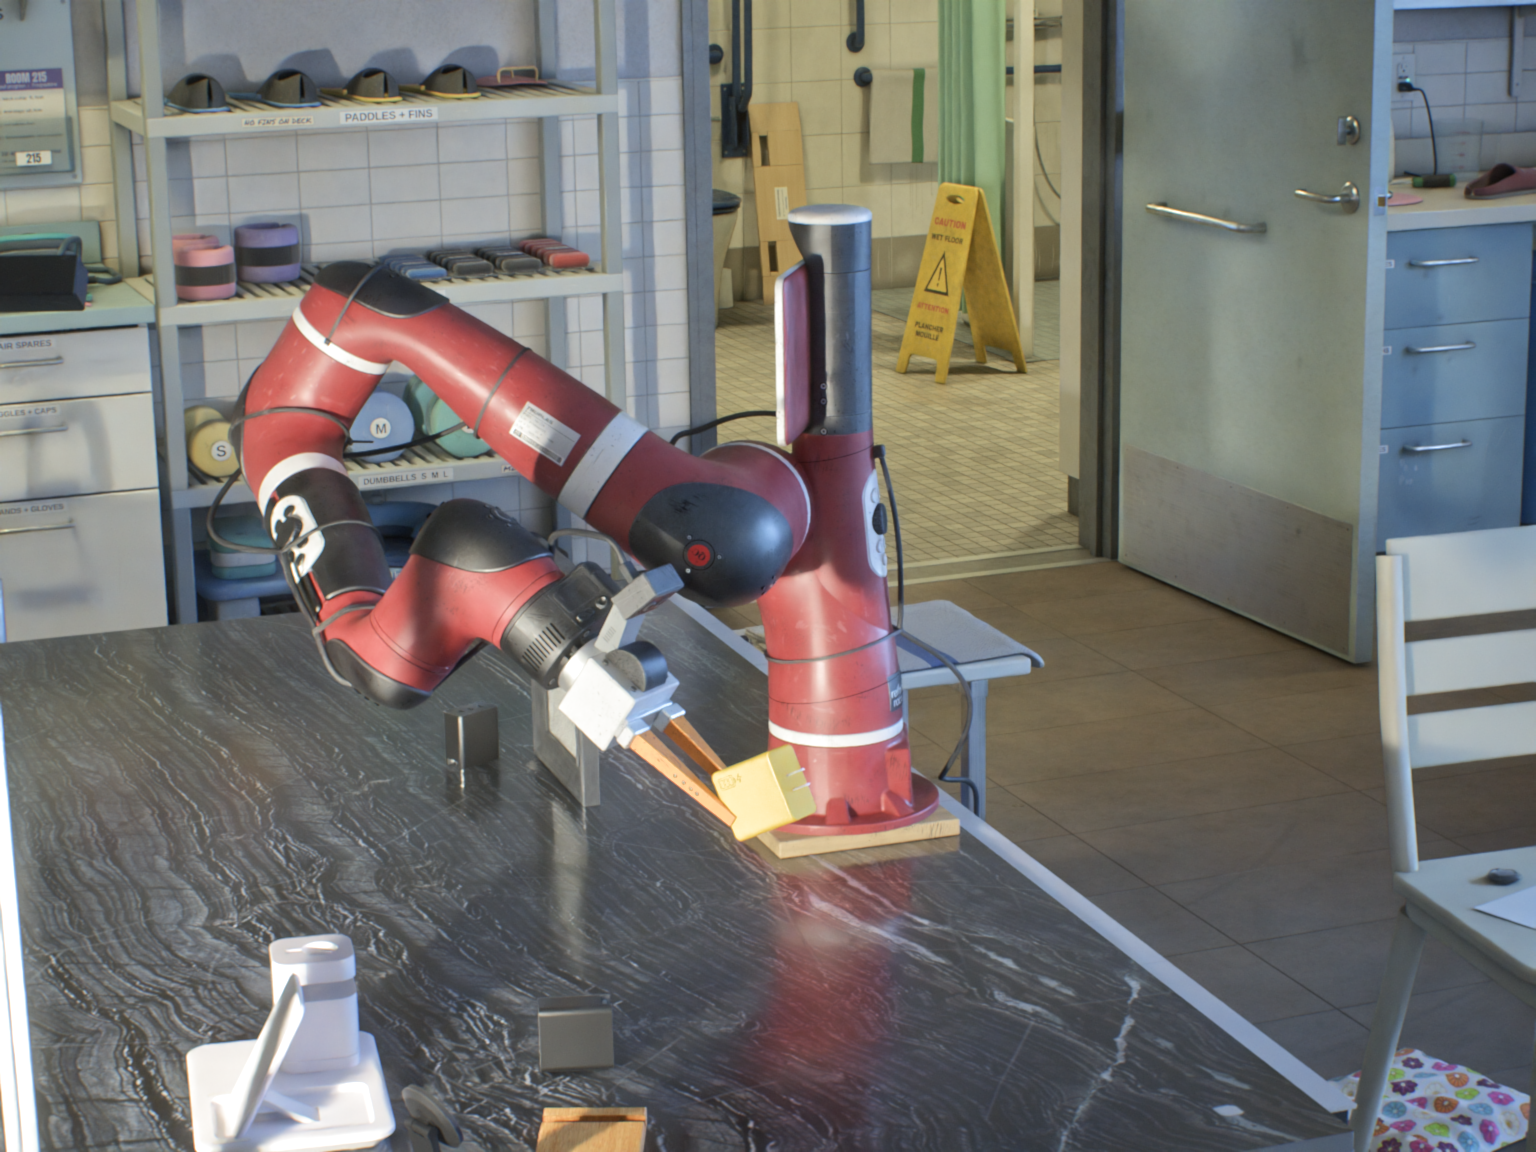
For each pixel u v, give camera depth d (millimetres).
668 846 3006
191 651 3743
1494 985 4678
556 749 3235
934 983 2643
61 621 5842
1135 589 7091
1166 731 5997
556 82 6425
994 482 8242
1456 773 5706
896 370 9882
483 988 2649
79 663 3697
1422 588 3911
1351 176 6205
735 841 3018
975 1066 2467
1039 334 10536
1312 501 6482
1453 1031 4505
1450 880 3860
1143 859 5269
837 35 11286
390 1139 2347
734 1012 2587
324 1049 2425
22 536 5776
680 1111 2390
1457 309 6869
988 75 9834
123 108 6045
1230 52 6575
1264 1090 2410
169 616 6490
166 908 2856
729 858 2969
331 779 3234
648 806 3129
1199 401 6867
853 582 2977
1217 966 4776
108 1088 2450
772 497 2844
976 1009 2584
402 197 6520
